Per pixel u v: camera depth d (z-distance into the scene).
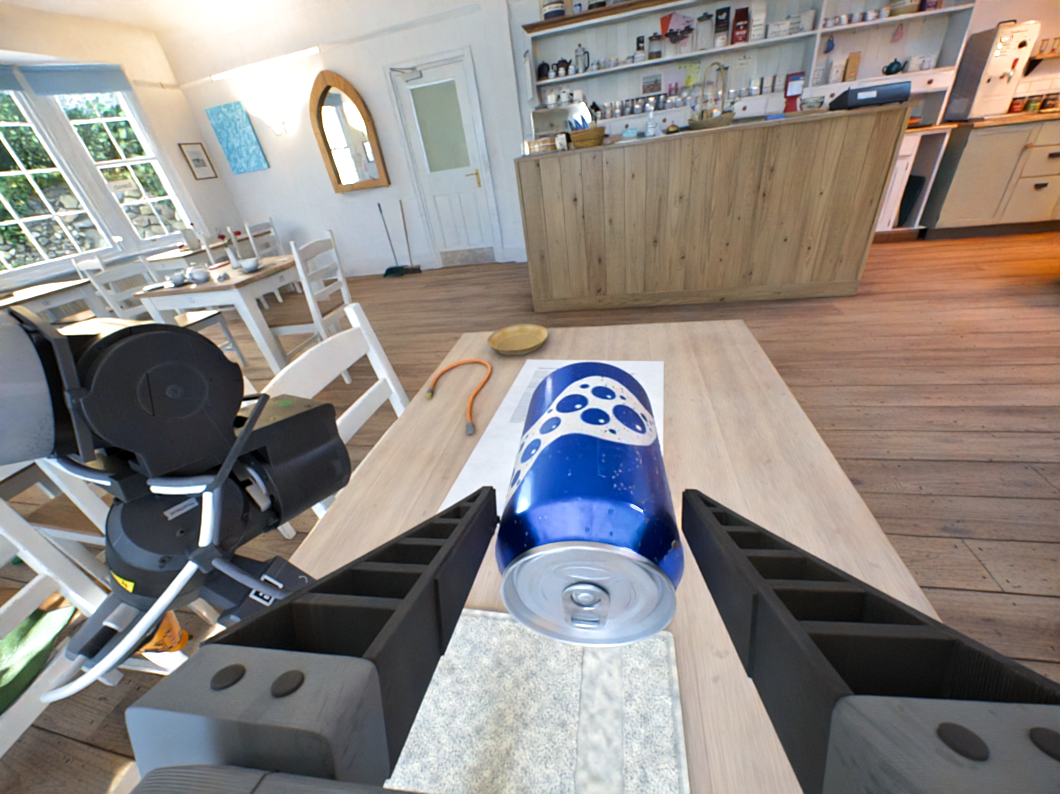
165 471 0.172
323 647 0.079
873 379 1.870
